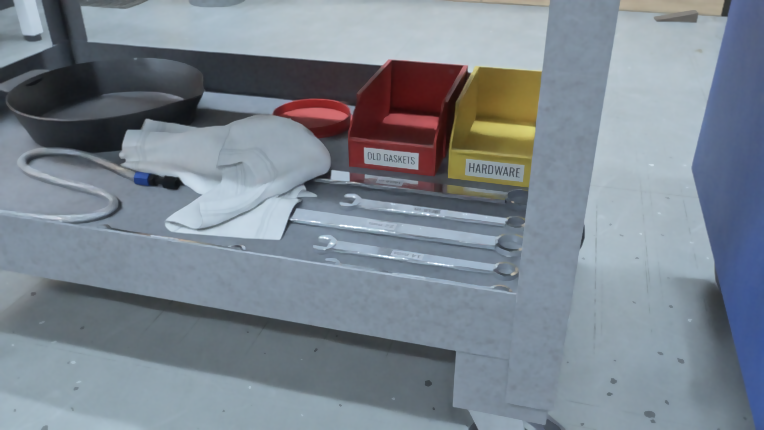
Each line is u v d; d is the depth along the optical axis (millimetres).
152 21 2221
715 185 760
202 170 799
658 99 1573
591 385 776
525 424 590
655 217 1104
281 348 833
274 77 1016
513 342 512
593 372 794
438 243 665
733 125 716
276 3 2434
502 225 687
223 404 753
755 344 549
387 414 739
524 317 498
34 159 837
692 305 903
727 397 759
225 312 895
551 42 398
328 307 548
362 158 805
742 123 681
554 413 739
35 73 974
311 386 777
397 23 2183
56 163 826
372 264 634
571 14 388
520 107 917
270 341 845
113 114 954
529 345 509
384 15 2274
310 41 2007
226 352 827
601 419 732
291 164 768
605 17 384
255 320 880
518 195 745
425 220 703
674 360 811
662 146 1346
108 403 756
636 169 1257
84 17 2272
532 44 1968
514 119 927
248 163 771
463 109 816
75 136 831
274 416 738
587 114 413
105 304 912
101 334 858
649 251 1017
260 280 553
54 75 979
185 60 1043
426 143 863
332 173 783
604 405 749
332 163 822
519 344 511
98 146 846
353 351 828
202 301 583
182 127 872
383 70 898
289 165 768
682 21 2174
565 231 455
